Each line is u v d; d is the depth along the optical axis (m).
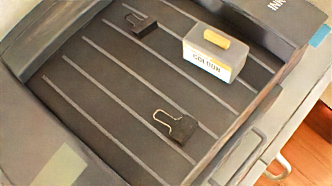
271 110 0.514
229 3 0.389
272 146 0.504
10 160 0.336
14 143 0.341
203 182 0.438
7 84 0.358
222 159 0.445
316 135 1.163
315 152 1.149
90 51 0.414
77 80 0.404
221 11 0.416
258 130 0.471
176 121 0.393
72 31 0.396
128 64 0.409
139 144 0.386
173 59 0.412
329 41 0.550
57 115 0.393
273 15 0.383
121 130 0.390
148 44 0.417
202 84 0.404
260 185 1.119
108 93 0.398
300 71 0.532
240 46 0.367
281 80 0.494
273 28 0.378
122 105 0.395
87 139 0.387
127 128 0.390
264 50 0.418
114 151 0.384
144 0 0.435
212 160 0.444
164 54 0.413
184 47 0.382
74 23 0.386
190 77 0.405
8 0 0.363
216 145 0.389
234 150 0.499
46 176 0.333
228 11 0.405
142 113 0.395
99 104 0.397
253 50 0.418
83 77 0.405
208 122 0.394
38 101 0.356
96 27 0.423
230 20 0.421
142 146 0.386
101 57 0.412
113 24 0.424
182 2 0.434
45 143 0.341
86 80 0.404
